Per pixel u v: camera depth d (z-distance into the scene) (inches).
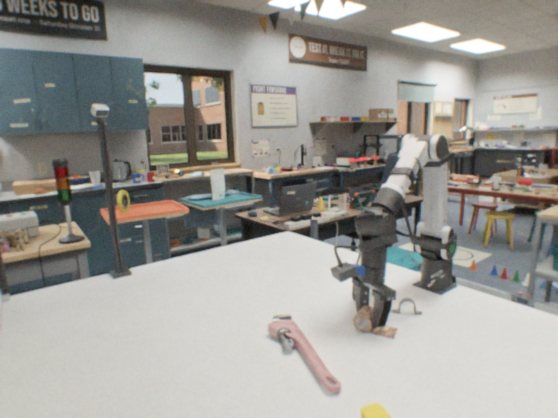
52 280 123.32
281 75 196.00
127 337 31.54
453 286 39.12
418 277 42.34
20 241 57.41
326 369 25.49
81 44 137.43
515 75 300.55
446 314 33.59
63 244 61.25
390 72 250.79
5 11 121.47
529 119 297.13
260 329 32.30
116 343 30.63
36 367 27.48
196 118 175.05
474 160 337.17
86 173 145.25
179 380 25.71
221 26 171.06
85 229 127.54
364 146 221.38
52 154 137.02
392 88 254.54
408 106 277.68
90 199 127.16
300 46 200.54
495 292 90.45
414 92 269.46
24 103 118.91
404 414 21.84
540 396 22.69
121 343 30.61
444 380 24.69
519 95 300.25
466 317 32.89
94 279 45.02
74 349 29.84
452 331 30.71
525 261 140.33
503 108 311.81
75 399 23.95
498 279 124.81
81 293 40.95
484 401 22.56
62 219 122.63
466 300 36.15
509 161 294.83
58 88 124.22
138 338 31.34
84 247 61.87
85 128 131.23
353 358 27.62
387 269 45.19
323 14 186.56
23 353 29.37
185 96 168.81
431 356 27.42
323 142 221.71
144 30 150.56
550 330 30.09
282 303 37.16
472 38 245.42
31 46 127.95
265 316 34.60
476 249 156.66
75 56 125.88
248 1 165.09
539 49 283.60
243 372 26.42
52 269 60.34
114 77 134.61
